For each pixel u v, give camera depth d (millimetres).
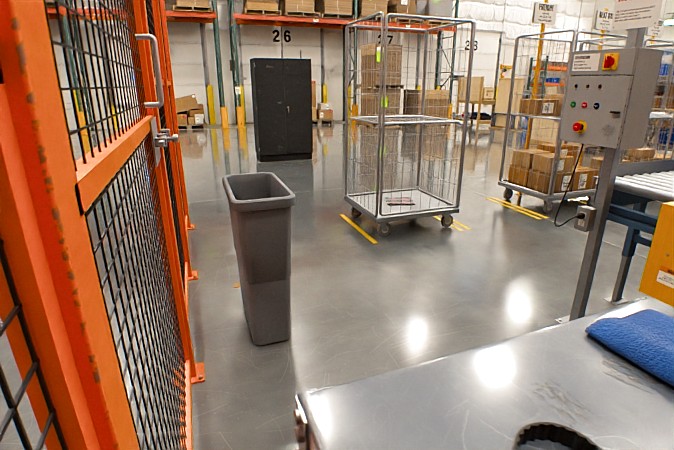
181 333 1593
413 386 444
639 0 1596
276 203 1699
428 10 12828
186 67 12063
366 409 412
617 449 360
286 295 1897
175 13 10278
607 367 470
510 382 449
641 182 1843
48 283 304
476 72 15706
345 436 380
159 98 1106
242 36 12351
